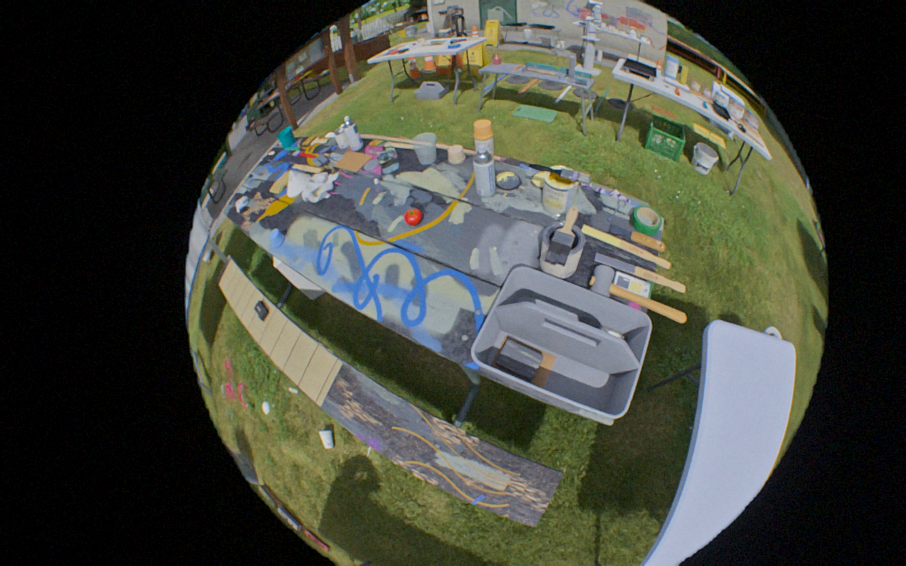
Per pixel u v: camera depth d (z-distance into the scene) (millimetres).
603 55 3721
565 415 1370
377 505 1135
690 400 1330
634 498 1102
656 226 883
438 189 1020
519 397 1390
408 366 1498
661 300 1631
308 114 3167
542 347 752
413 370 1463
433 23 4702
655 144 2241
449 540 1045
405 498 1159
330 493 1112
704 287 1609
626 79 1658
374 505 1114
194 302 1699
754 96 3995
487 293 828
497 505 816
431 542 1024
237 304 1181
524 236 912
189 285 911
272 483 1027
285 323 1128
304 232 969
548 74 2062
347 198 1033
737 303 1563
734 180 2153
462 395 1428
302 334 1104
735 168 2271
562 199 879
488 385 1450
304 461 1207
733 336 770
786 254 1767
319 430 1312
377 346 1534
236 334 1535
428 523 1091
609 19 3411
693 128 2589
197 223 887
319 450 1248
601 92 2837
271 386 1385
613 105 2665
